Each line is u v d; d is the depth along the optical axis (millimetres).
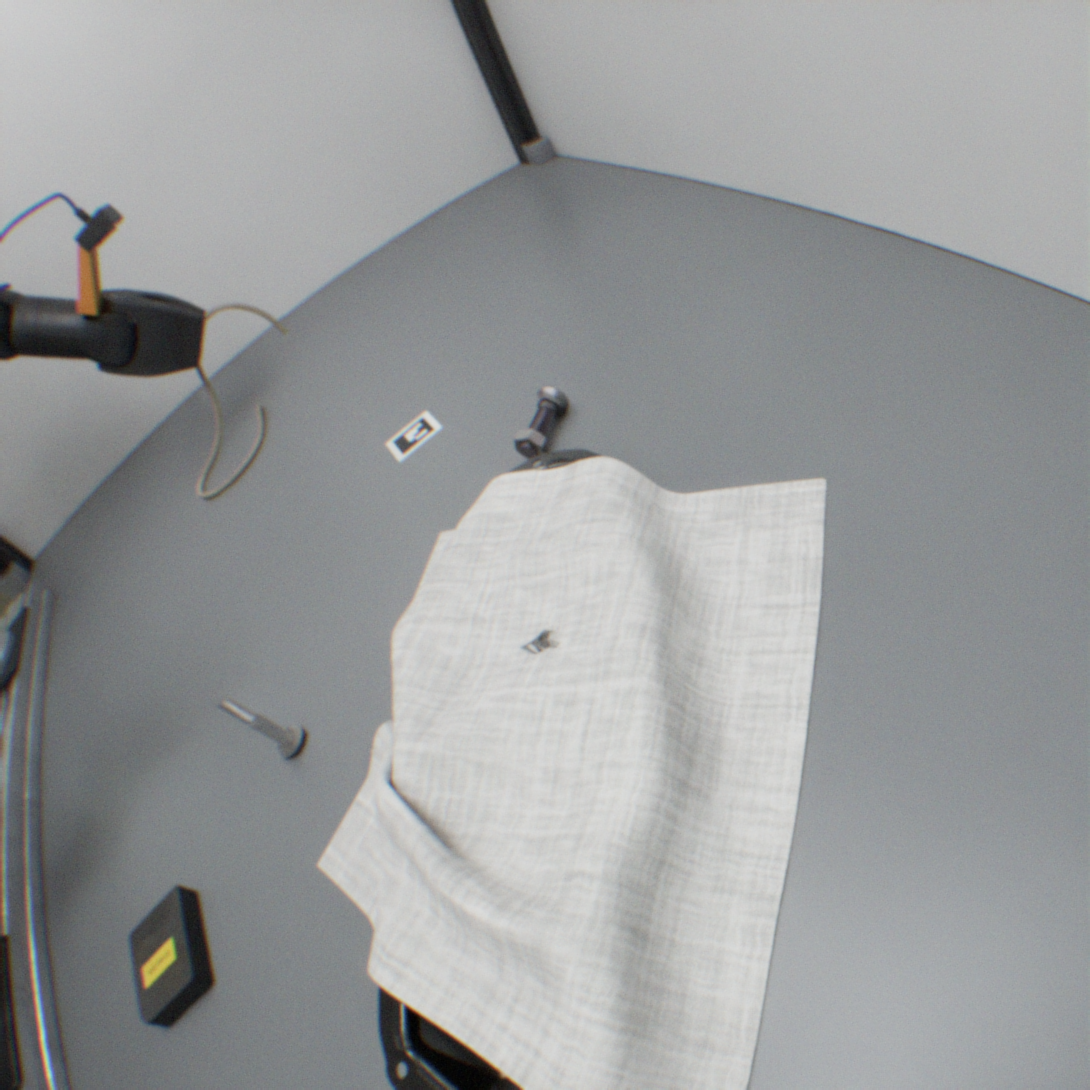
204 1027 268
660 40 550
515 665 337
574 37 623
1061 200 436
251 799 344
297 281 747
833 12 416
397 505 464
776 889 294
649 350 518
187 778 358
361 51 605
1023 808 303
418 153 770
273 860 321
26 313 330
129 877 321
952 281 522
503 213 772
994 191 469
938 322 492
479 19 676
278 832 330
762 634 362
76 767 378
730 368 489
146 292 443
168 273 584
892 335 488
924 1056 255
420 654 331
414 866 266
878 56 429
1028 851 293
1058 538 377
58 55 309
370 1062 261
